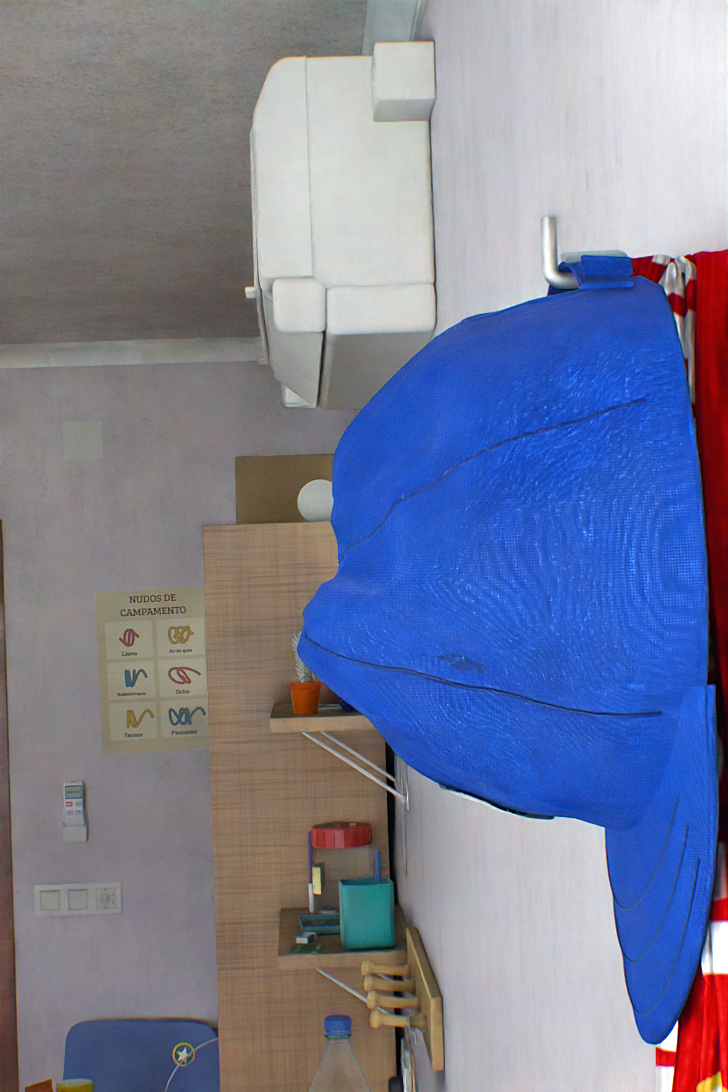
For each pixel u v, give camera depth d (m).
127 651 5.200
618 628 0.617
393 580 0.652
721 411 0.671
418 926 2.950
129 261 4.008
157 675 5.201
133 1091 5.057
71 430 5.209
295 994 3.540
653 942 0.666
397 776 3.466
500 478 0.632
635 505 0.615
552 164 1.183
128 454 5.215
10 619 5.195
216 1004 5.182
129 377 5.221
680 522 0.612
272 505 4.735
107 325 4.885
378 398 0.701
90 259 3.970
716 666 0.644
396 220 2.153
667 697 0.623
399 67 2.057
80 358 5.208
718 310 0.687
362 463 0.687
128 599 5.203
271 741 3.551
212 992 5.183
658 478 0.614
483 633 0.632
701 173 0.760
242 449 5.224
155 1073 5.056
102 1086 5.074
